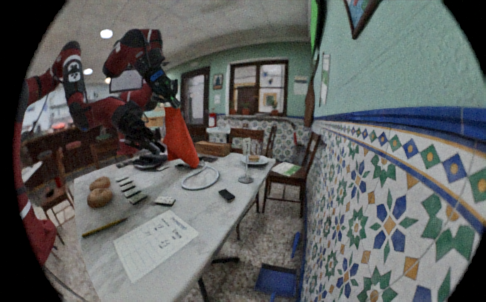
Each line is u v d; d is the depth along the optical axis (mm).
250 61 2348
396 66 125
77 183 196
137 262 104
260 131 1058
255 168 503
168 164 489
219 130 1701
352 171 368
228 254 774
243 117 2619
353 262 198
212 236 193
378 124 229
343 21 311
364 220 229
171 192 304
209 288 498
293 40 1855
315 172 1124
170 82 371
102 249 86
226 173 447
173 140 435
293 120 2308
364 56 246
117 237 126
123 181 292
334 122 654
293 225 1080
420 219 70
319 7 456
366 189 259
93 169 1473
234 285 543
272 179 1147
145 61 258
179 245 161
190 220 222
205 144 634
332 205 502
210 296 446
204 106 2863
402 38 75
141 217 195
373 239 167
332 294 198
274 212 1266
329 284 247
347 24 287
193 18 1219
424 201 73
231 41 2110
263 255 782
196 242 175
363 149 307
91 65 1071
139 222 181
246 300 449
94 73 1450
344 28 328
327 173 700
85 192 183
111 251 94
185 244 166
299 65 1990
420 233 60
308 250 673
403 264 63
